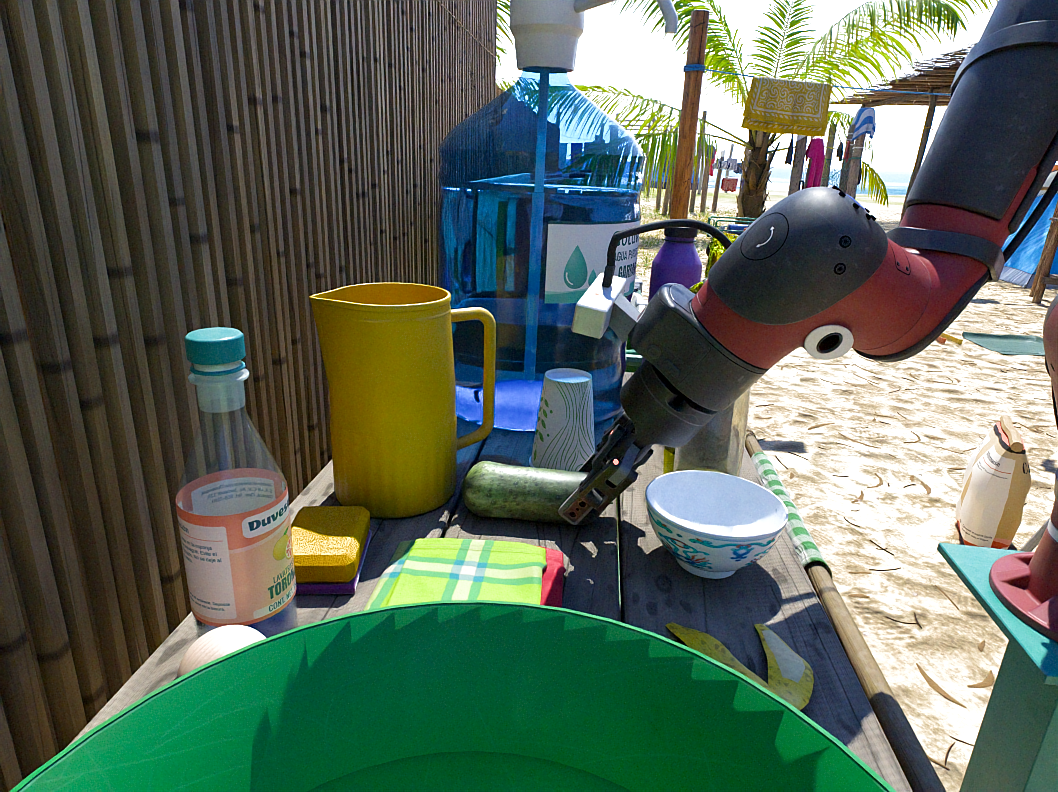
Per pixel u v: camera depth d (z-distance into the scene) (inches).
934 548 83.77
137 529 21.42
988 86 20.31
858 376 152.23
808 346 19.83
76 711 19.19
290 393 31.53
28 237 16.62
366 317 23.29
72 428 18.35
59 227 17.39
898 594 74.41
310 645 12.41
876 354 21.91
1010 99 19.89
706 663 11.95
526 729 13.36
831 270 18.02
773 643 19.65
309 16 30.86
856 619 70.23
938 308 20.52
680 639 19.89
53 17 16.78
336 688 12.67
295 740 12.34
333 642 12.60
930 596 74.24
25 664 17.36
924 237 21.18
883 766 15.97
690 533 21.19
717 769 11.79
